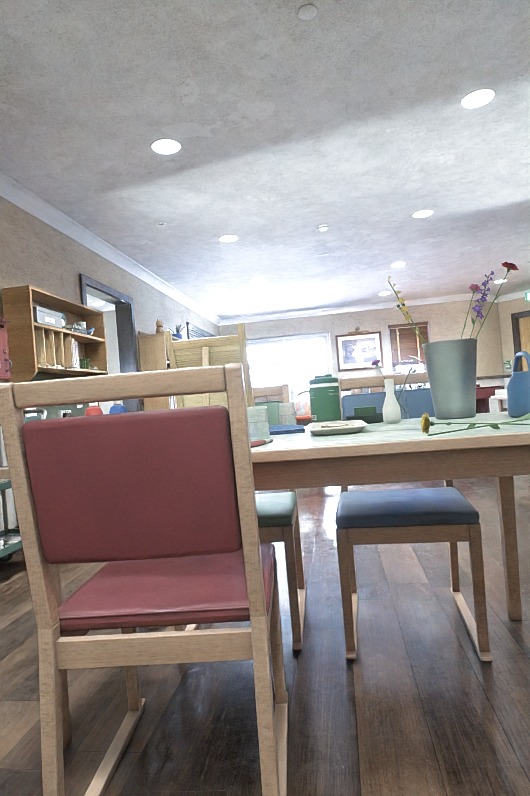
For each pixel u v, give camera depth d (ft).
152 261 18.355
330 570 8.091
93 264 15.606
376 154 11.488
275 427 5.699
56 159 10.524
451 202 14.871
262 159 11.293
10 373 10.916
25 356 10.865
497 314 32.125
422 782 3.544
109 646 3.163
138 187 12.186
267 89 8.750
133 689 4.568
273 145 10.708
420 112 9.868
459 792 3.426
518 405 4.899
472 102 9.635
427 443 3.575
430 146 11.303
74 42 7.247
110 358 18.721
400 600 6.702
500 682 4.662
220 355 5.804
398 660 5.205
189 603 3.292
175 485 2.920
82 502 2.960
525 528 9.475
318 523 11.179
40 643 3.142
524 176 13.370
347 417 6.056
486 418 5.161
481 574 5.070
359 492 6.523
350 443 3.712
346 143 10.873
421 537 5.200
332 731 4.179
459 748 3.850
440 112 9.922
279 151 10.990
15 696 5.095
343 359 31.264
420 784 3.528
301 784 3.623
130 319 18.169
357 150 11.227
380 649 5.462
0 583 8.759
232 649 3.122
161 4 6.694
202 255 18.133
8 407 2.920
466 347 5.389
